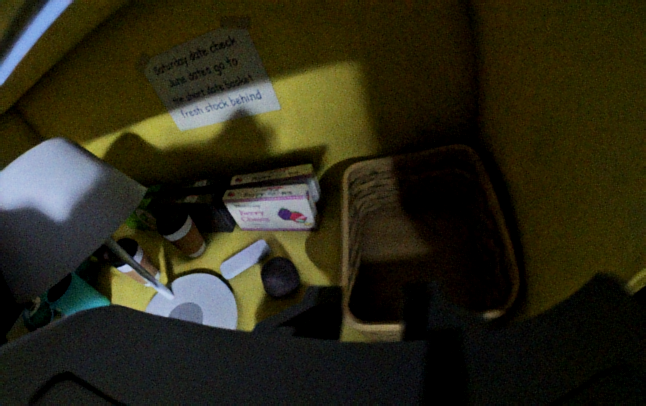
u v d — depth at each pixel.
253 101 0.430
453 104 0.284
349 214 0.342
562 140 0.076
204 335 0.074
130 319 0.089
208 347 0.068
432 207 0.336
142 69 0.470
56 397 0.055
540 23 0.069
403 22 0.257
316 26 0.312
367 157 0.408
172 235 0.497
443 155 0.299
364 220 0.397
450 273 0.258
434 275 0.271
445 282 0.255
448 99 0.284
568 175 0.069
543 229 0.109
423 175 0.332
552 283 0.075
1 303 1.703
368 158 0.408
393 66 0.298
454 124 0.300
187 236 0.507
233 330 0.075
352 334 0.290
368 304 0.303
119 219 0.245
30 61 0.276
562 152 0.077
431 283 0.076
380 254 0.342
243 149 0.509
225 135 0.504
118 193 0.265
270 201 0.442
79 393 0.057
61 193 0.235
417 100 0.310
